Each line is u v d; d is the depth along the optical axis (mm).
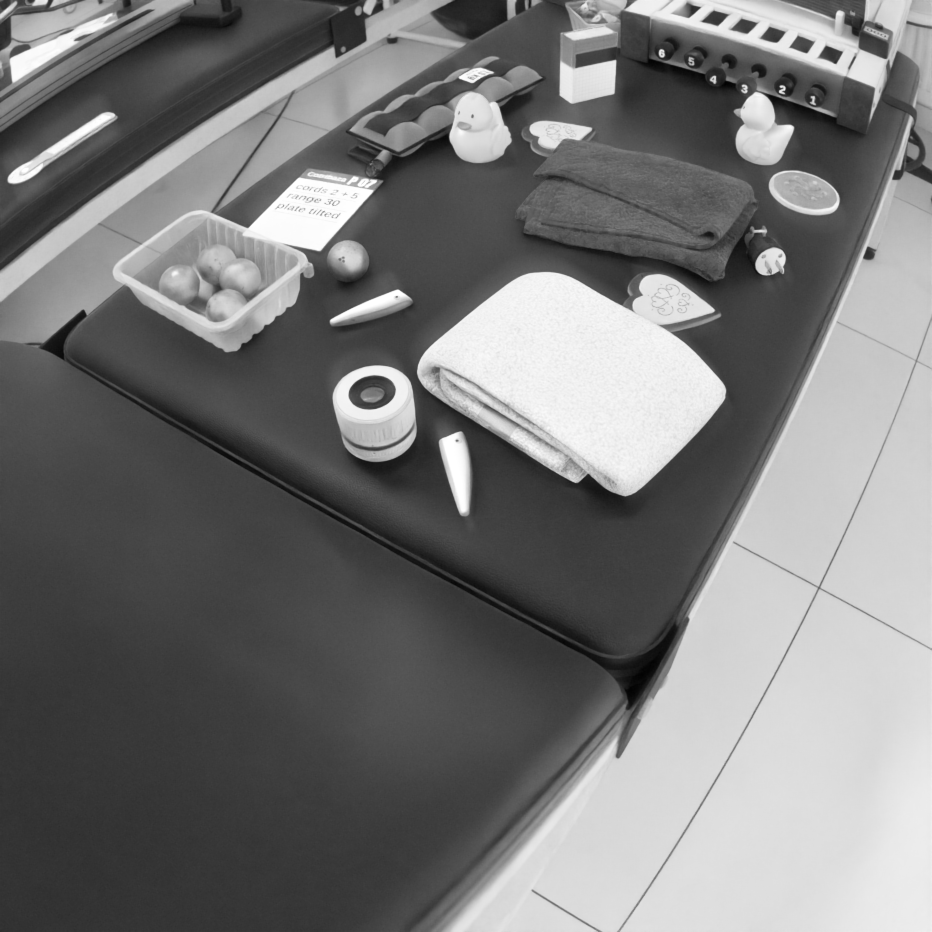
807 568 1194
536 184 940
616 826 977
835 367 1452
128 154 1137
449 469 663
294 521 592
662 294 794
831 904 877
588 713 467
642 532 635
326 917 227
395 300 793
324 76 2286
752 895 902
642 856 950
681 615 611
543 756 393
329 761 315
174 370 772
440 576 639
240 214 932
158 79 1218
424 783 326
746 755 1022
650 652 587
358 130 993
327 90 2220
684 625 592
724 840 953
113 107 1169
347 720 353
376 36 1490
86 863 202
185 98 1184
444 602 554
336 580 516
